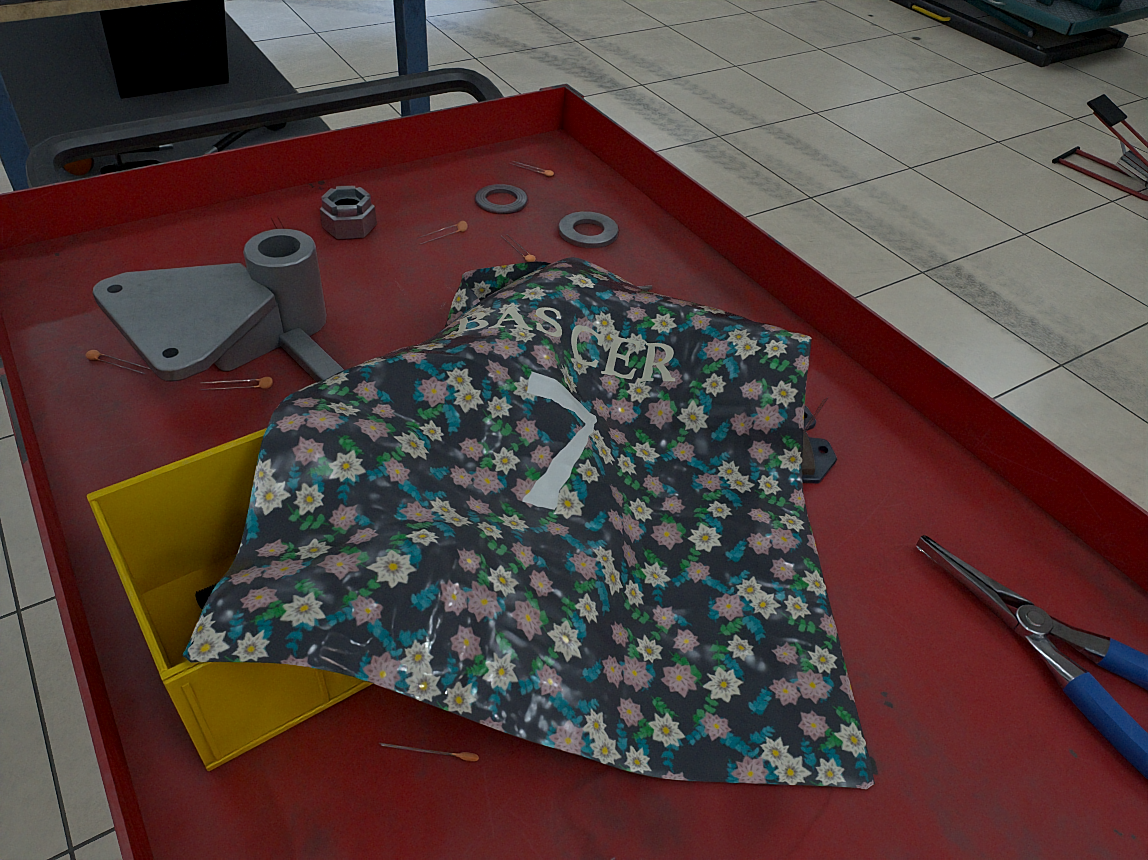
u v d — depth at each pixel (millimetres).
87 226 654
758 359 512
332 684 388
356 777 375
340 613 338
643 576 453
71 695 1245
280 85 1640
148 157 1415
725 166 2537
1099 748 408
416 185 737
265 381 545
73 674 1268
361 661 332
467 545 386
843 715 407
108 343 566
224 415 526
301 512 389
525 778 379
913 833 374
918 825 376
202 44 1513
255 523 384
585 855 358
